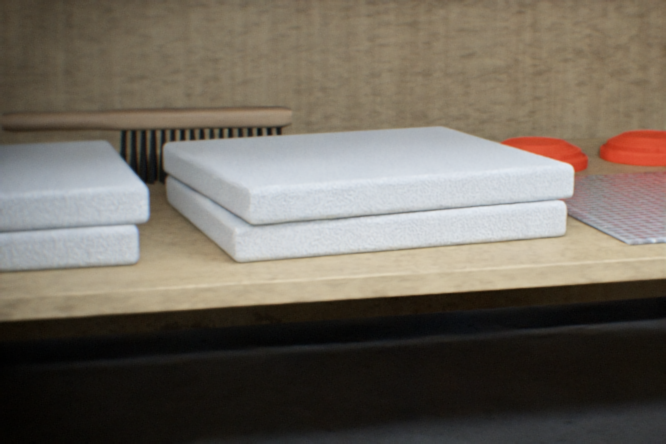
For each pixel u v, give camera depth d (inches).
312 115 68.96
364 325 74.80
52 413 61.15
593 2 71.69
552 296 74.32
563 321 75.83
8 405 62.06
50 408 61.77
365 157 49.82
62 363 67.97
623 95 73.14
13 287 41.73
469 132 71.29
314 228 45.38
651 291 75.82
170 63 66.62
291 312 70.67
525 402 63.23
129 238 44.13
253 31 67.38
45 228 43.59
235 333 73.16
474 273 44.51
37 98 65.28
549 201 48.60
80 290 41.47
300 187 44.78
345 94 69.20
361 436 58.95
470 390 64.77
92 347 70.53
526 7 70.79
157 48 66.32
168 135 67.27
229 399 63.24
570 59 71.96
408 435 59.12
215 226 46.68
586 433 59.50
